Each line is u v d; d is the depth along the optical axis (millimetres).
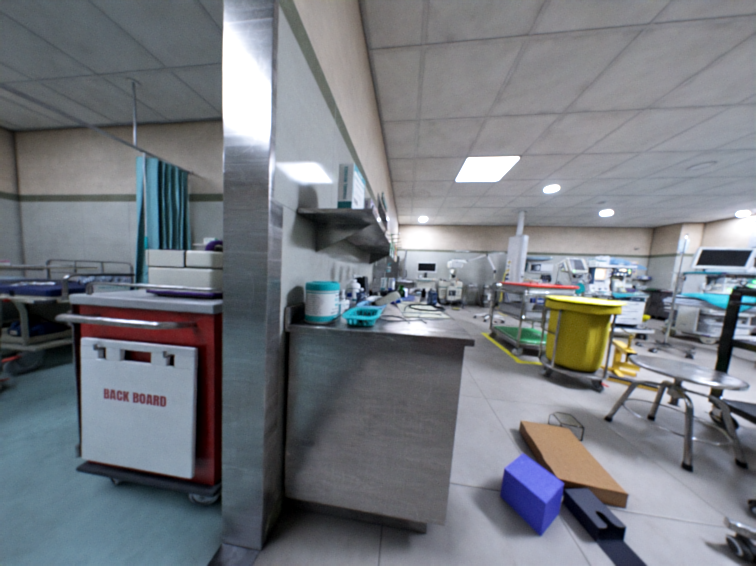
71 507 657
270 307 527
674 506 733
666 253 4682
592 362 1474
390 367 570
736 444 911
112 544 575
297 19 548
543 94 1504
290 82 540
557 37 1144
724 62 1239
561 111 1650
